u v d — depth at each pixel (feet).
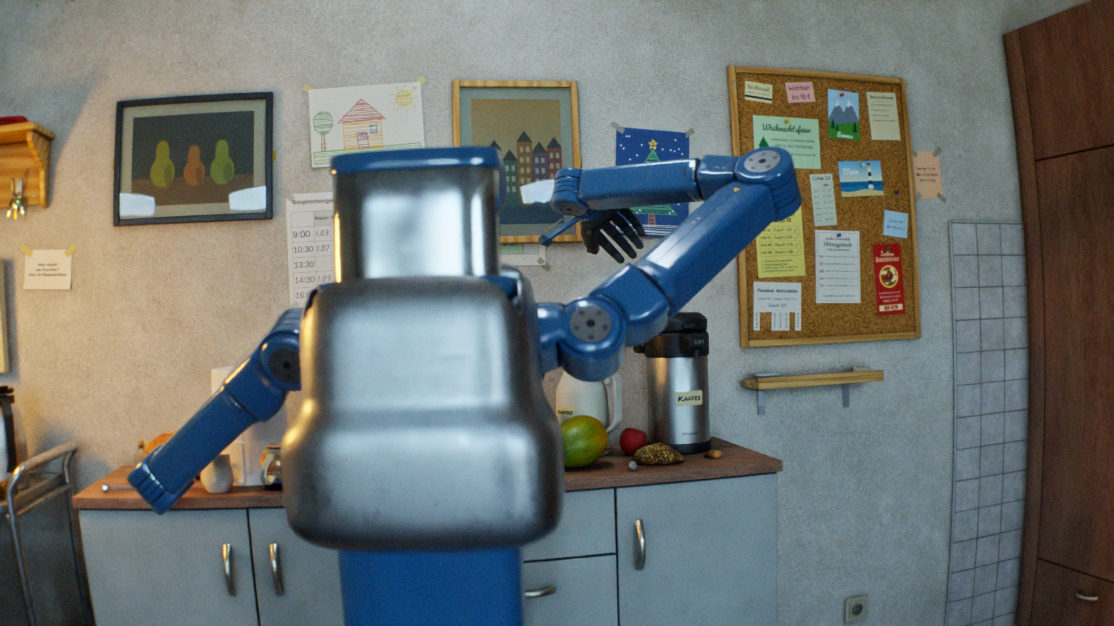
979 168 9.055
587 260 8.169
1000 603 9.108
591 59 8.185
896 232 8.782
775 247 8.497
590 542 6.607
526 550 6.510
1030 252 9.046
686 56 8.373
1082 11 7.683
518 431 4.114
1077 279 8.278
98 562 5.861
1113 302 7.725
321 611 6.203
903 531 8.841
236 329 7.540
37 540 7.114
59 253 7.197
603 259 8.199
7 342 7.082
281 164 7.622
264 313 7.591
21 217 7.114
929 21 8.952
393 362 4.115
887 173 8.767
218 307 7.508
